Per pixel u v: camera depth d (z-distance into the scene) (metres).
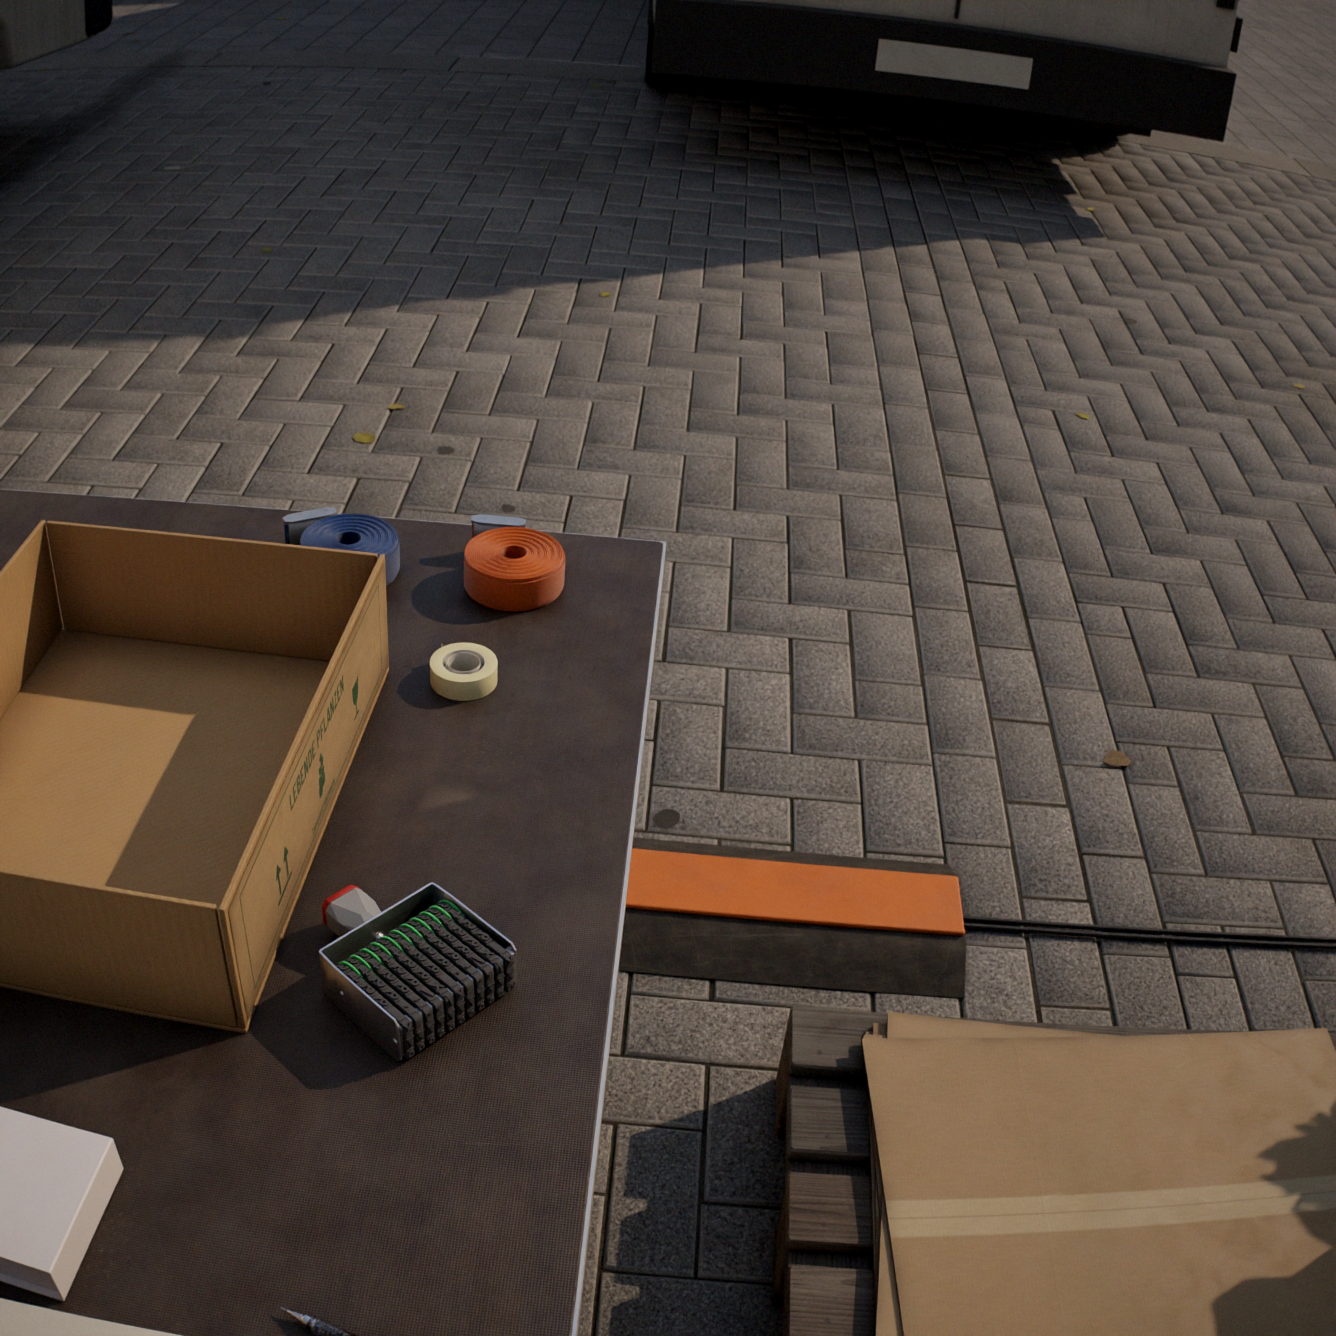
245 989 0.911
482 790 1.133
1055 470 3.338
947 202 4.893
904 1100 1.674
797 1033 1.777
